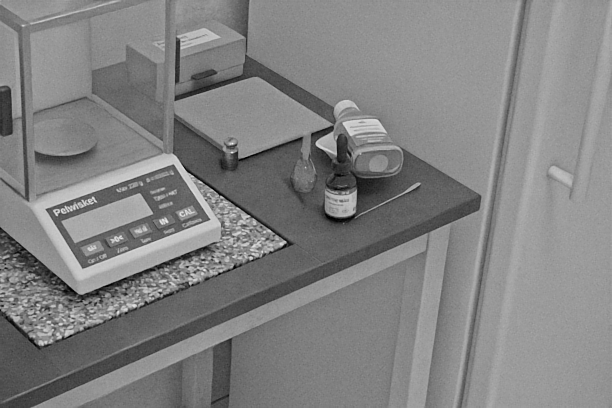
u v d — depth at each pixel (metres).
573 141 1.974
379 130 1.949
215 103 2.108
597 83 1.848
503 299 2.056
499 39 1.906
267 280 1.756
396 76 2.082
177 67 1.786
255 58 2.325
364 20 2.097
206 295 1.720
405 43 2.046
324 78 2.208
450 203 1.938
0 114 1.642
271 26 2.268
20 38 1.594
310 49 2.212
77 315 1.667
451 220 1.939
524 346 2.137
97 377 1.612
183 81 2.130
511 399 2.183
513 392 2.178
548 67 1.861
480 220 2.041
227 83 2.182
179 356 1.743
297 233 1.848
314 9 2.175
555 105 1.905
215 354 2.737
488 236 2.059
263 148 2.012
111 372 1.675
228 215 1.870
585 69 1.914
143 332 1.651
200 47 2.135
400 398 2.141
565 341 2.215
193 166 1.969
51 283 1.716
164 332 1.655
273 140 2.029
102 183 1.753
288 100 2.136
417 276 2.024
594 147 1.898
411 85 2.063
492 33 1.912
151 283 1.731
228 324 1.778
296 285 1.777
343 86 2.179
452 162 2.048
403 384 2.125
